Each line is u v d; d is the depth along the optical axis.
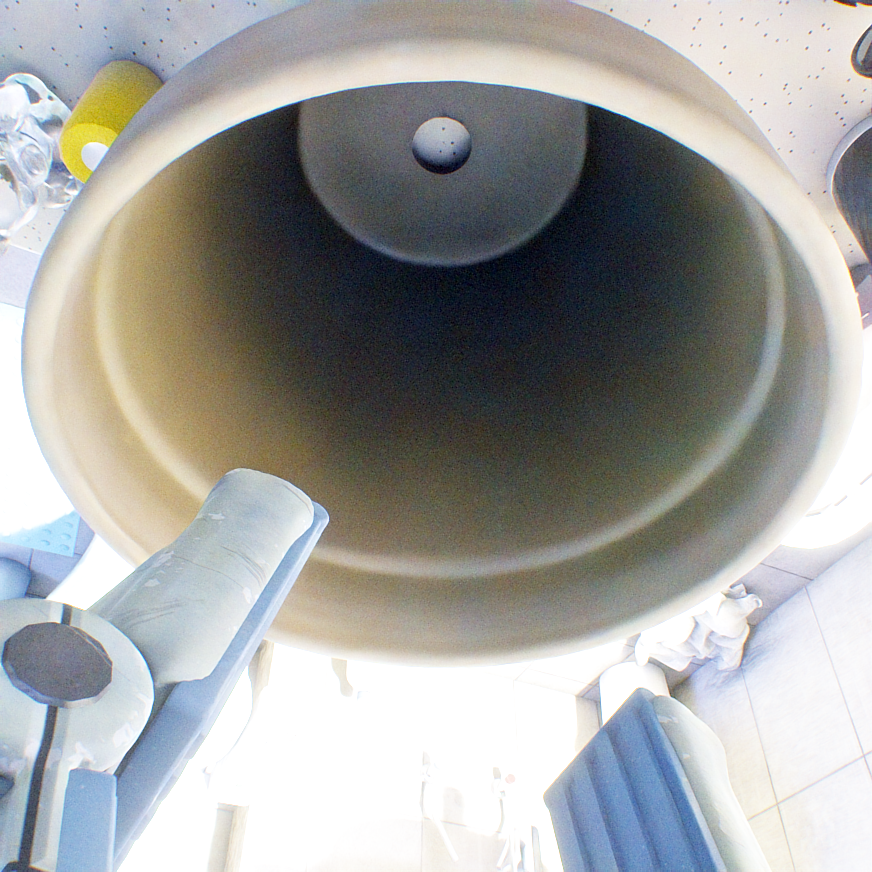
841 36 0.388
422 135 0.422
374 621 0.362
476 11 0.199
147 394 0.318
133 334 0.304
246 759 1.586
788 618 2.004
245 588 0.084
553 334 0.418
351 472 0.394
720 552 0.316
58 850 0.053
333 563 0.373
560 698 2.313
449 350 0.437
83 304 0.262
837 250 0.219
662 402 0.357
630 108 0.192
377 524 0.385
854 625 1.824
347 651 0.352
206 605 0.078
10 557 1.934
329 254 0.436
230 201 0.359
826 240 0.216
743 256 0.287
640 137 0.343
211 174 0.327
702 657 2.091
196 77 0.210
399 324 0.442
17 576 1.924
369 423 0.409
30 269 1.402
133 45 0.393
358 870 1.803
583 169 0.421
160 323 0.322
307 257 0.423
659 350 0.362
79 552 1.919
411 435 0.412
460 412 0.419
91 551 1.569
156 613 0.075
